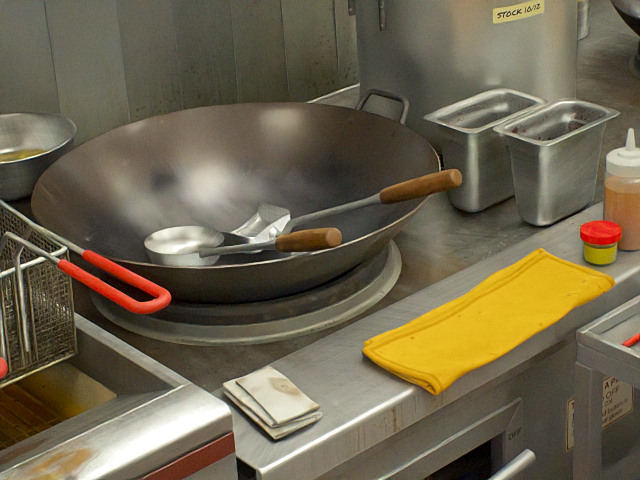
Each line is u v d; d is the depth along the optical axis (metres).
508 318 1.875
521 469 1.956
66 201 2.123
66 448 1.545
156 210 2.226
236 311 1.929
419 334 1.847
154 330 1.968
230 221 2.240
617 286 1.983
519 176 2.168
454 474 2.082
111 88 2.526
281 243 1.844
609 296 1.977
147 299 1.968
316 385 1.781
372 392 1.759
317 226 2.199
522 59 2.315
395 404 1.744
